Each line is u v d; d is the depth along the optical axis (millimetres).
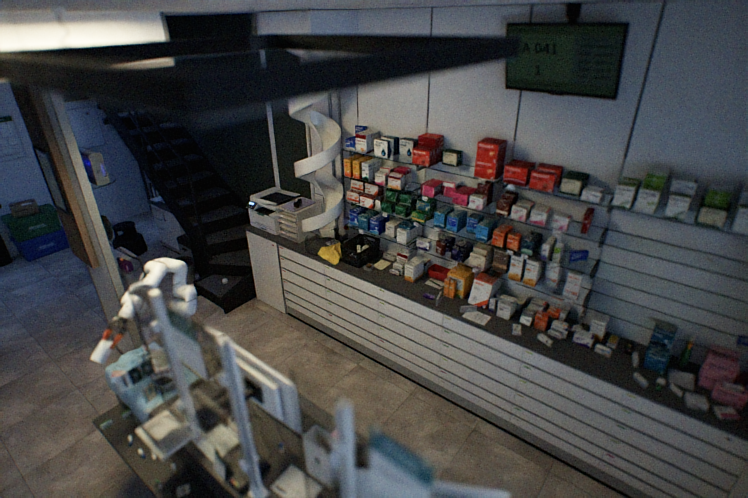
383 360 4084
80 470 3213
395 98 3470
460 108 3153
